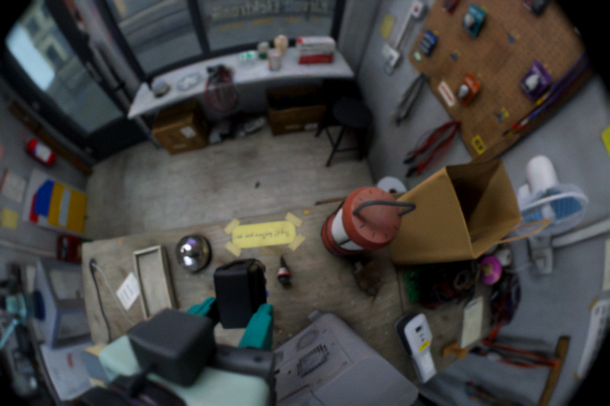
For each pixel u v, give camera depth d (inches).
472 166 9.78
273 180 58.45
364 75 48.85
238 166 59.40
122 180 56.96
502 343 13.95
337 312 14.93
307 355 9.60
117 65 27.78
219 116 62.60
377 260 16.24
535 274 10.97
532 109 8.49
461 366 21.93
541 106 6.89
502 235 8.01
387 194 10.31
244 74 39.80
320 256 16.21
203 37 34.59
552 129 6.54
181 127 48.38
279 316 14.70
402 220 13.89
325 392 5.78
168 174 58.03
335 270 15.92
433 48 20.83
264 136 62.83
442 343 13.76
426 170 35.08
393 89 38.33
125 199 54.94
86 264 14.33
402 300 15.23
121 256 15.14
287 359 10.59
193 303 14.57
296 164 60.21
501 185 9.92
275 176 58.83
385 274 15.90
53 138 31.93
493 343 14.86
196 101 50.39
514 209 8.82
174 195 56.06
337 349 8.27
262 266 8.44
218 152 60.67
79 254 40.67
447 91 22.52
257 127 61.60
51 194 33.60
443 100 24.26
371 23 33.74
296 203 56.73
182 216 54.31
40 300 12.18
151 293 13.90
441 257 9.85
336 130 64.69
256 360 3.11
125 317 13.36
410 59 27.82
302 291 15.36
